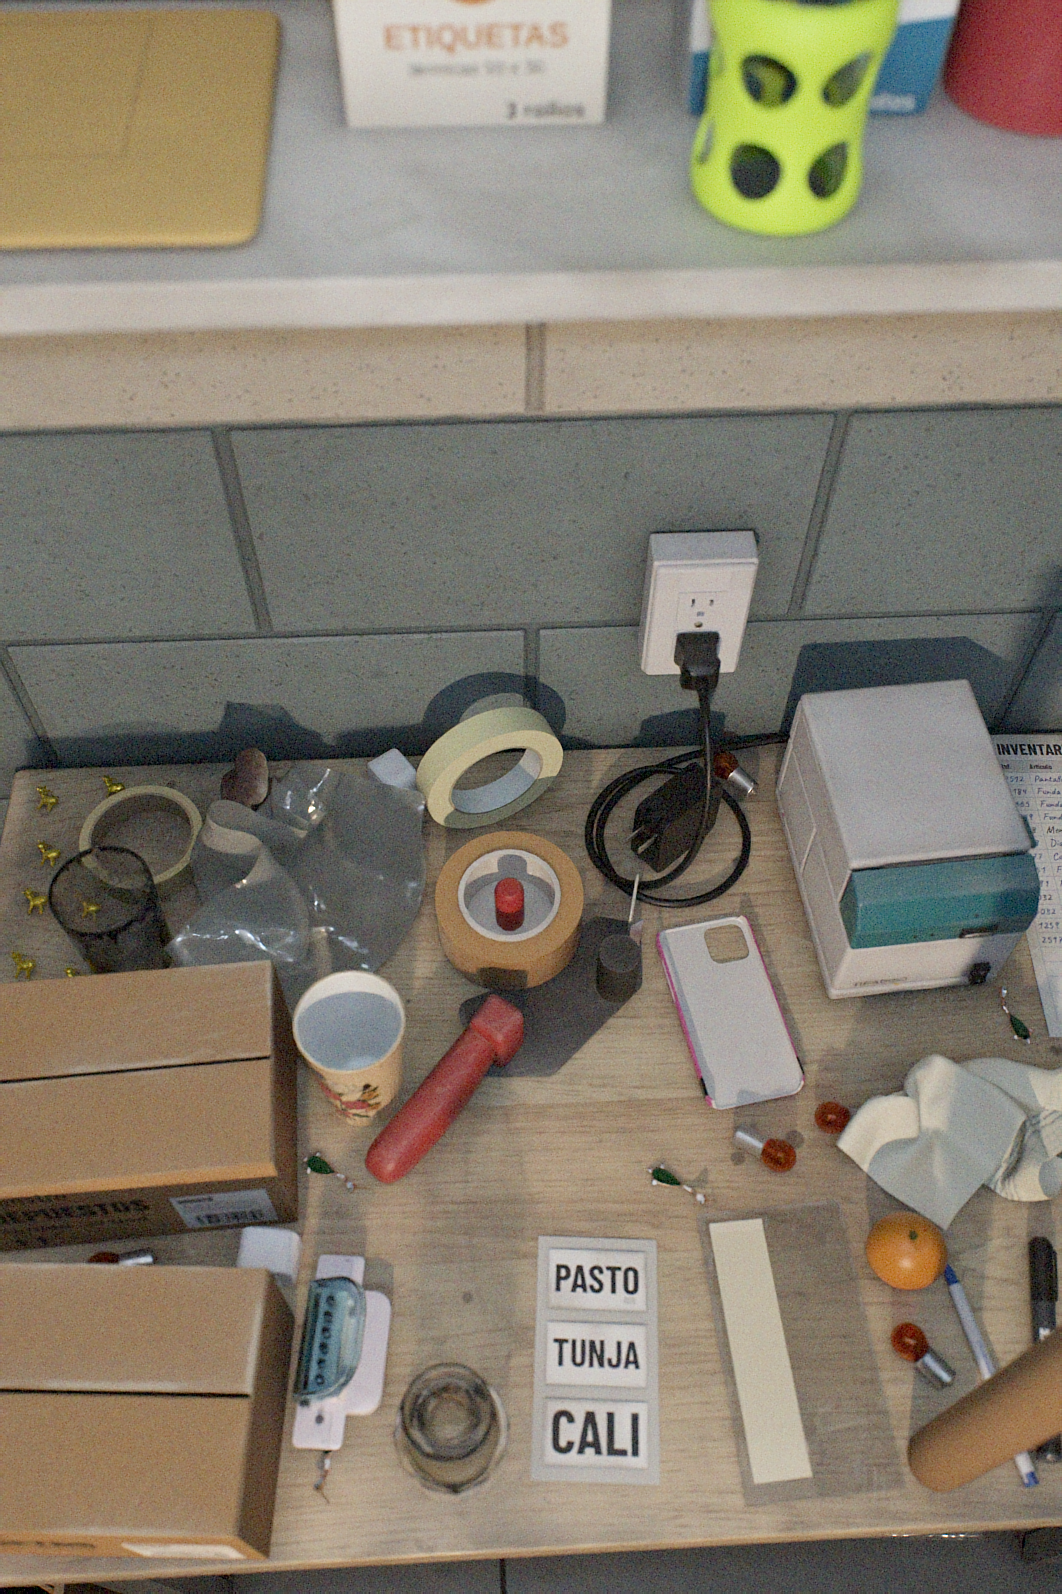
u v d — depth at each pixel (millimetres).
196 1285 796
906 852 943
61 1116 852
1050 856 1106
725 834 1116
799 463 916
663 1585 1559
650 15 646
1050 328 836
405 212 557
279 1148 873
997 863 944
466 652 1058
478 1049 959
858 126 527
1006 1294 915
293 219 553
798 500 944
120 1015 891
